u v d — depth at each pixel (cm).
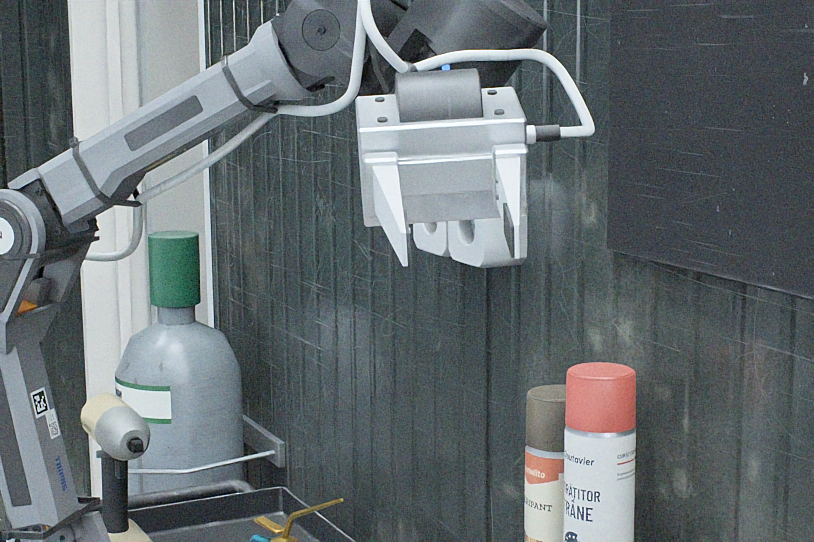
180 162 338.9
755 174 119.4
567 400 131.0
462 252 157.9
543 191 151.7
